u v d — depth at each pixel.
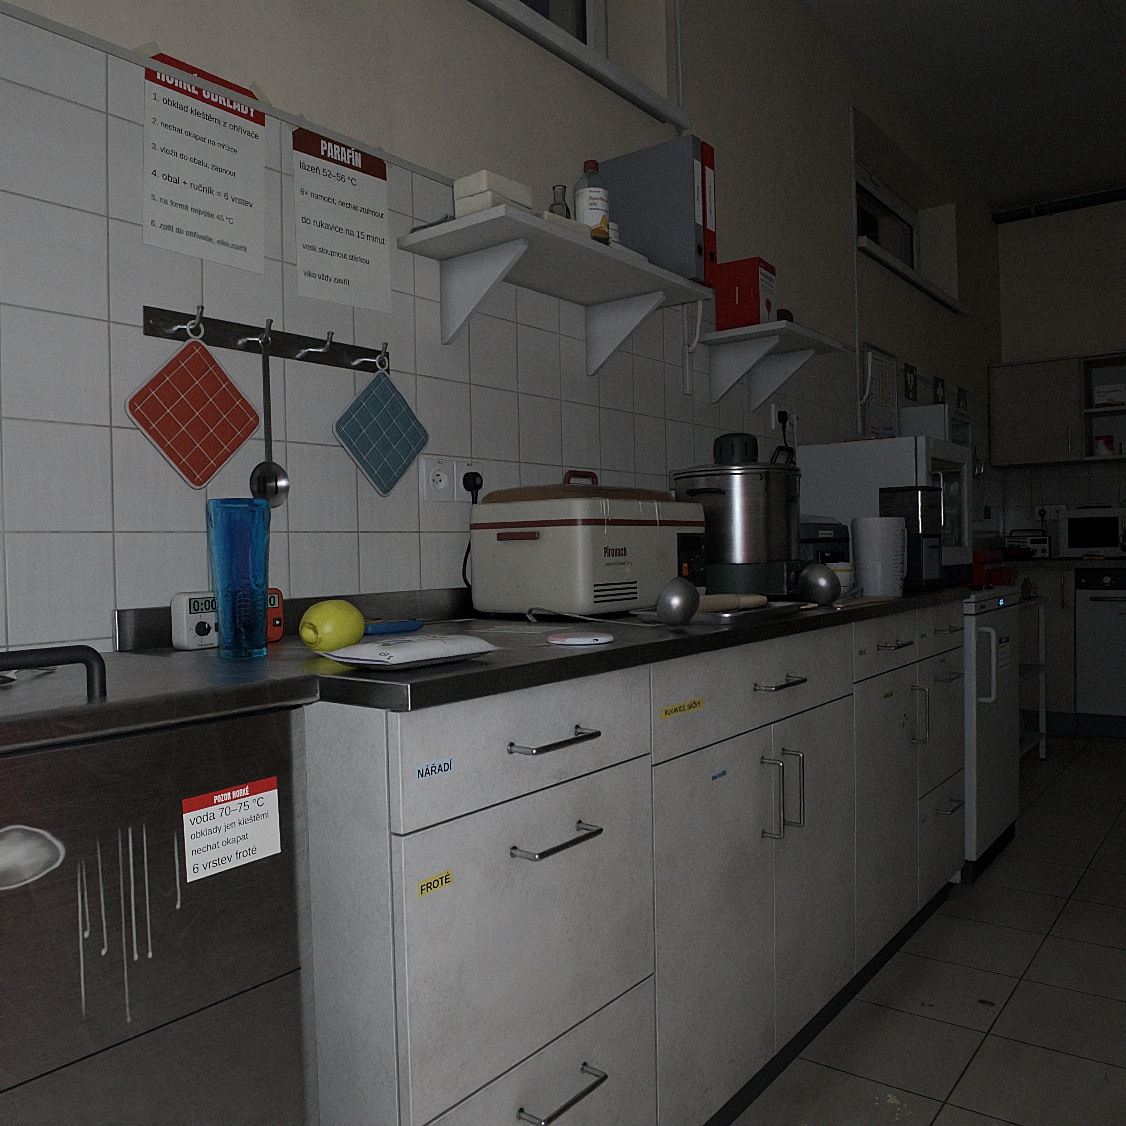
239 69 1.503
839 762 1.904
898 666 2.188
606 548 1.746
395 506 1.768
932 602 2.334
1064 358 4.954
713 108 2.745
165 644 1.386
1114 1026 1.911
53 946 0.747
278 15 1.561
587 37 2.564
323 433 1.637
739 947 1.563
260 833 0.902
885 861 2.120
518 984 1.119
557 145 2.159
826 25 3.435
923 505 2.475
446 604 1.846
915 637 2.288
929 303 4.366
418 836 0.994
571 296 2.140
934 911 2.556
